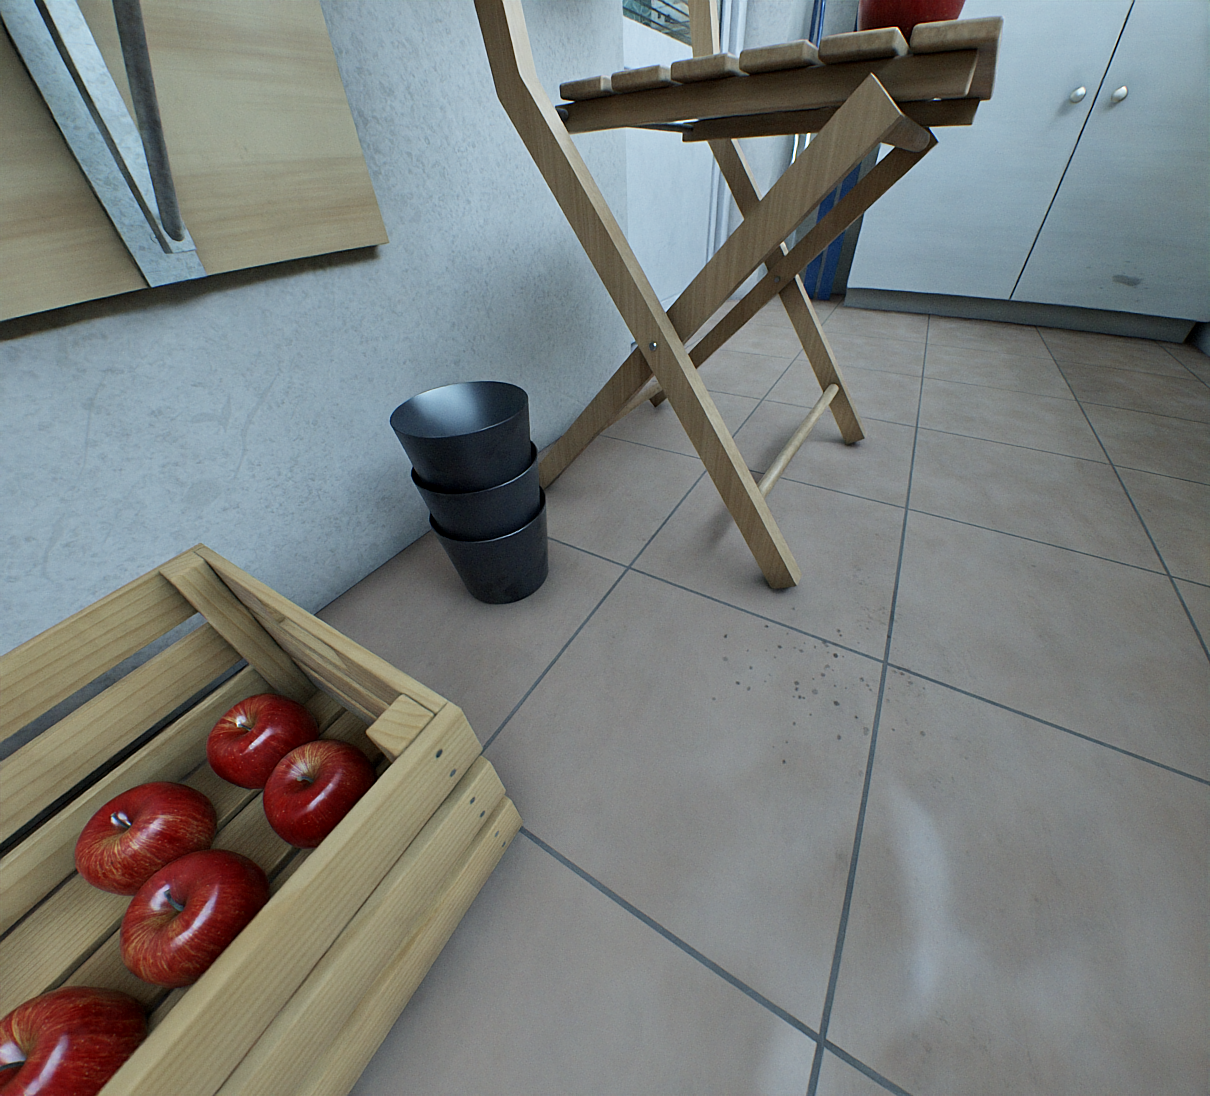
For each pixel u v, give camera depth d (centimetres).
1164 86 90.1
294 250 37.9
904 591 50.7
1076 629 45.3
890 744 37.4
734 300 168.6
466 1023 25.7
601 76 36.1
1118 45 90.3
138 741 40.1
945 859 30.8
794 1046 24.3
